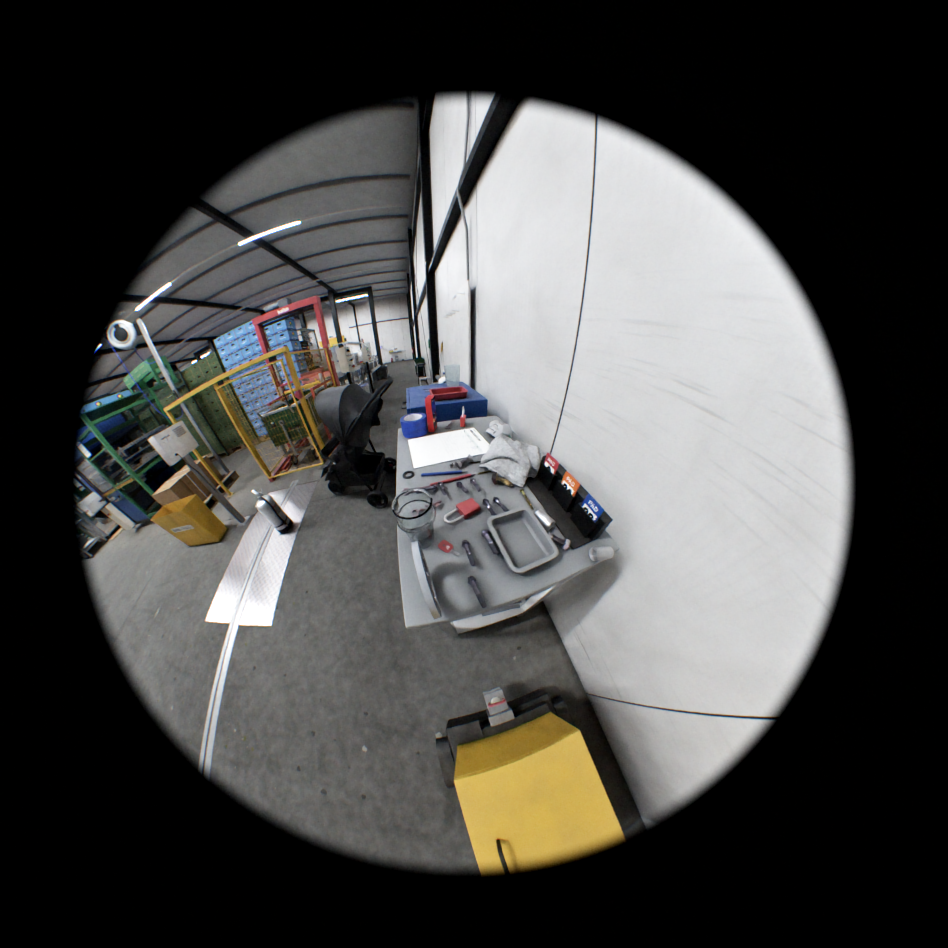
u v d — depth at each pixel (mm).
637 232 149
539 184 232
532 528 405
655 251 147
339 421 1116
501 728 405
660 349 249
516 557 360
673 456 292
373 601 1034
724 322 113
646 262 176
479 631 916
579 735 250
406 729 502
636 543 418
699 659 184
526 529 410
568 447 664
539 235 373
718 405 175
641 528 401
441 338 2444
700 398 204
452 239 1043
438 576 337
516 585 318
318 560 1220
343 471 1506
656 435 325
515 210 382
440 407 951
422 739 471
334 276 5094
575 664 689
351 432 1198
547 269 433
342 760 329
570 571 328
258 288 3719
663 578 326
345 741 405
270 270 3035
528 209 334
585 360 470
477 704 611
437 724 533
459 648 844
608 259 244
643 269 191
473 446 685
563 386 604
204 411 2134
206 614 654
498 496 496
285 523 1344
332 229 2514
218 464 2636
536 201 288
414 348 10499
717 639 161
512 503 475
